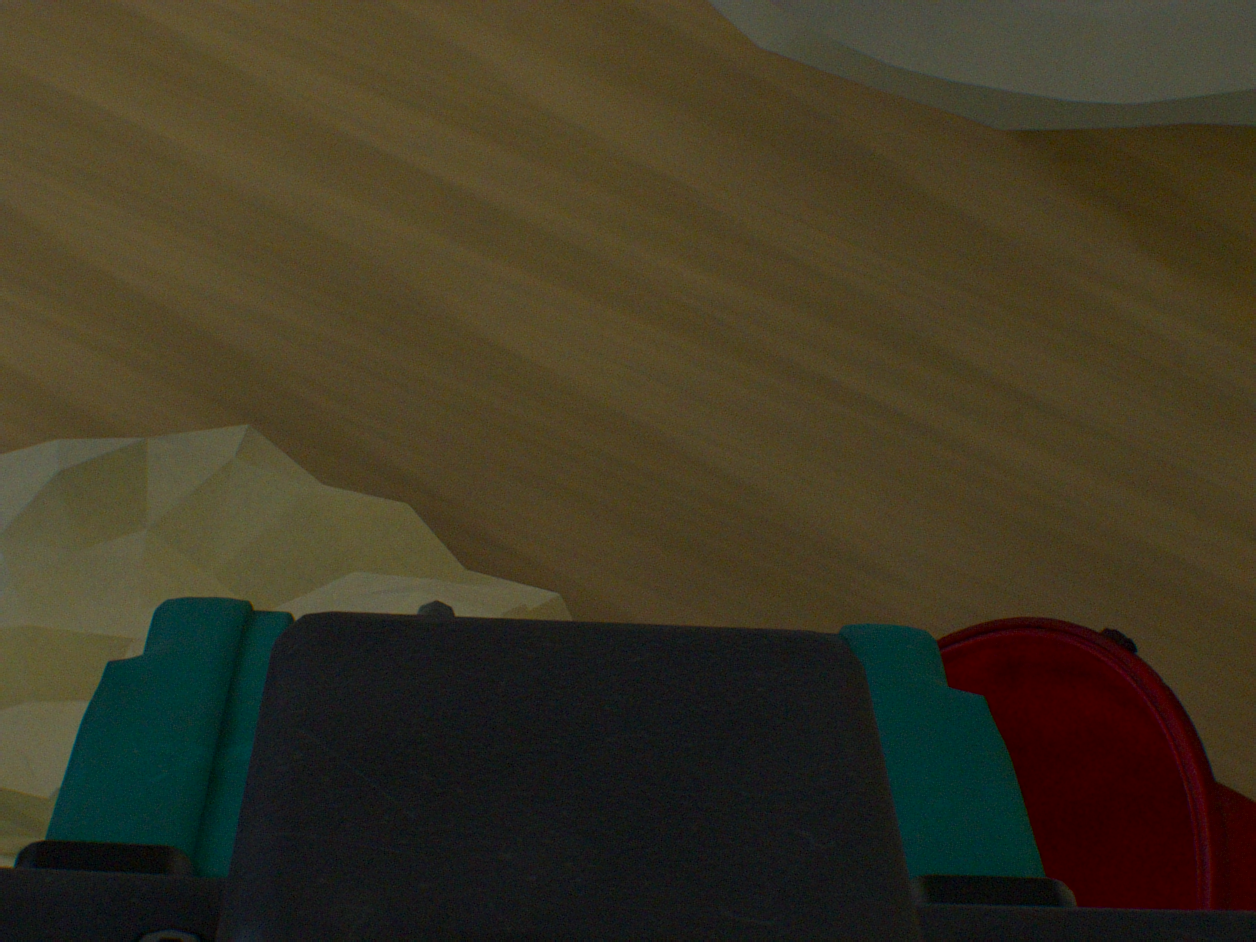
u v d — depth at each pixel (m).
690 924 0.125
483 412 0.414
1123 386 0.413
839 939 0.124
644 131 0.419
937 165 0.417
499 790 0.135
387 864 0.128
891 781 0.195
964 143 0.418
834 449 0.412
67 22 0.423
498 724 0.140
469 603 0.352
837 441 0.413
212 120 0.420
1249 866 0.332
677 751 0.139
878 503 0.411
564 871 0.128
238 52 0.422
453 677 0.145
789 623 0.409
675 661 0.148
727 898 0.127
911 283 0.415
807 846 0.131
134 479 0.357
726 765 0.138
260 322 0.416
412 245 0.417
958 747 0.200
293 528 0.360
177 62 0.422
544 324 0.416
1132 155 0.417
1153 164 0.417
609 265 0.416
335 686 0.143
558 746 0.139
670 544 0.411
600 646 0.149
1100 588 0.409
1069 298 0.415
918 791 0.193
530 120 0.419
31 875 0.166
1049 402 0.413
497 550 0.412
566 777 0.136
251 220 0.418
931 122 0.418
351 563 0.361
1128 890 0.394
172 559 0.355
